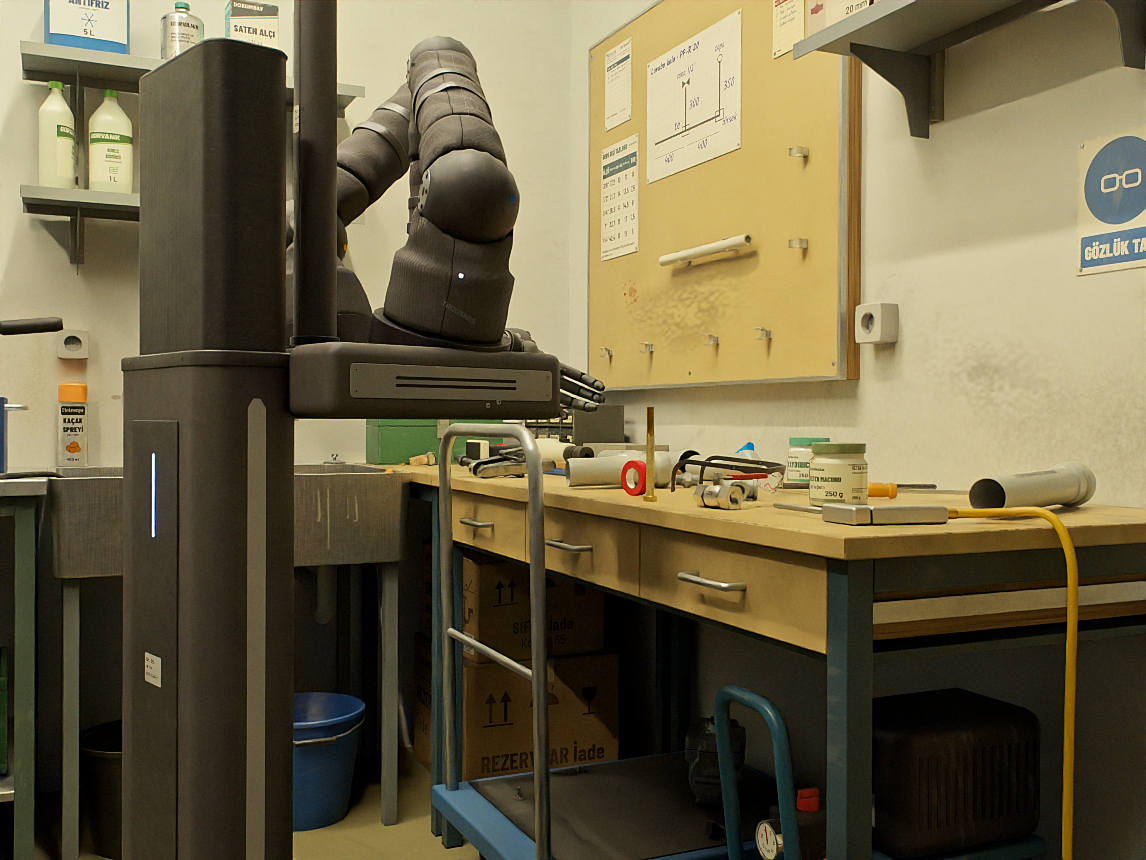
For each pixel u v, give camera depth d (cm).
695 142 258.2
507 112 324.5
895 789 150.6
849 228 211.6
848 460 154.1
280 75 121.7
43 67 267.8
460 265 124.4
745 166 239.9
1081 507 157.8
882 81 207.4
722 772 155.6
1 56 269.5
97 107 278.5
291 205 153.6
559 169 331.6
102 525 224.3
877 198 208.6
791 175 225.0
